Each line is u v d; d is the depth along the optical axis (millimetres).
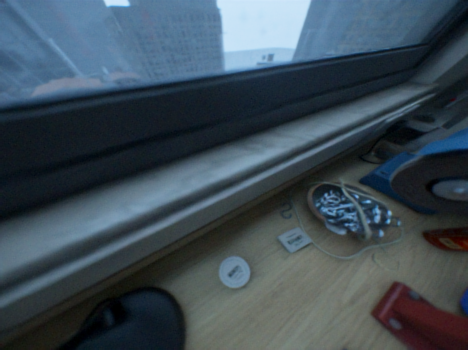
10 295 102
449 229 244
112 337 180
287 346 183
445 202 209
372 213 245
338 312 203
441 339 156
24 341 192
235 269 221
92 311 207
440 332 150
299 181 380
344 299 213
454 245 234
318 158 259
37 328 200
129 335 181
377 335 187
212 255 260
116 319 181
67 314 209
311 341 185
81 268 115
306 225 295
